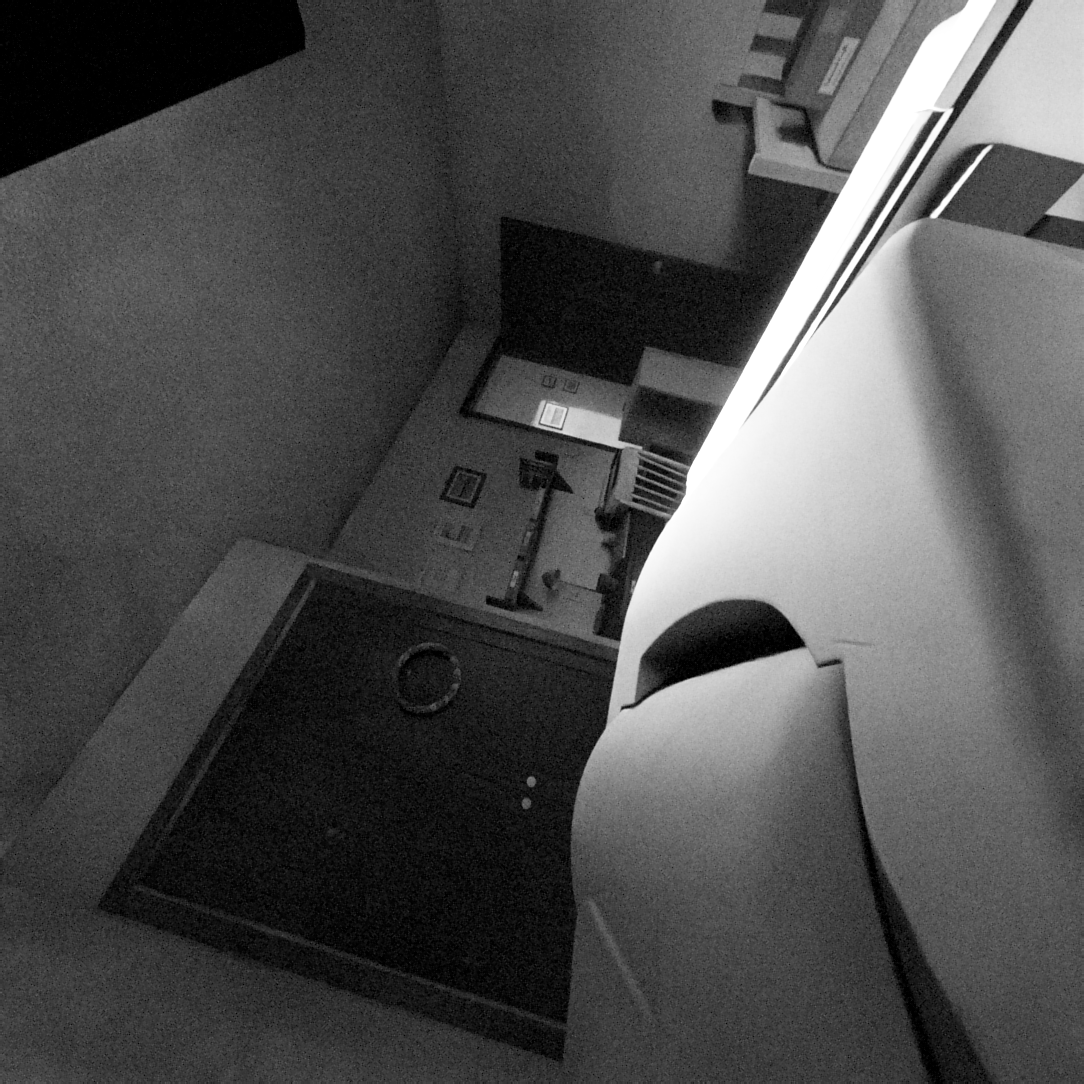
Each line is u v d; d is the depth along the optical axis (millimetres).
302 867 1155
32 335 886
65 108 797
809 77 1439
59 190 868
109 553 1156
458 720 1379
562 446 2840
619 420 4904
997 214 155
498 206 2619
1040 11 131
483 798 1270
